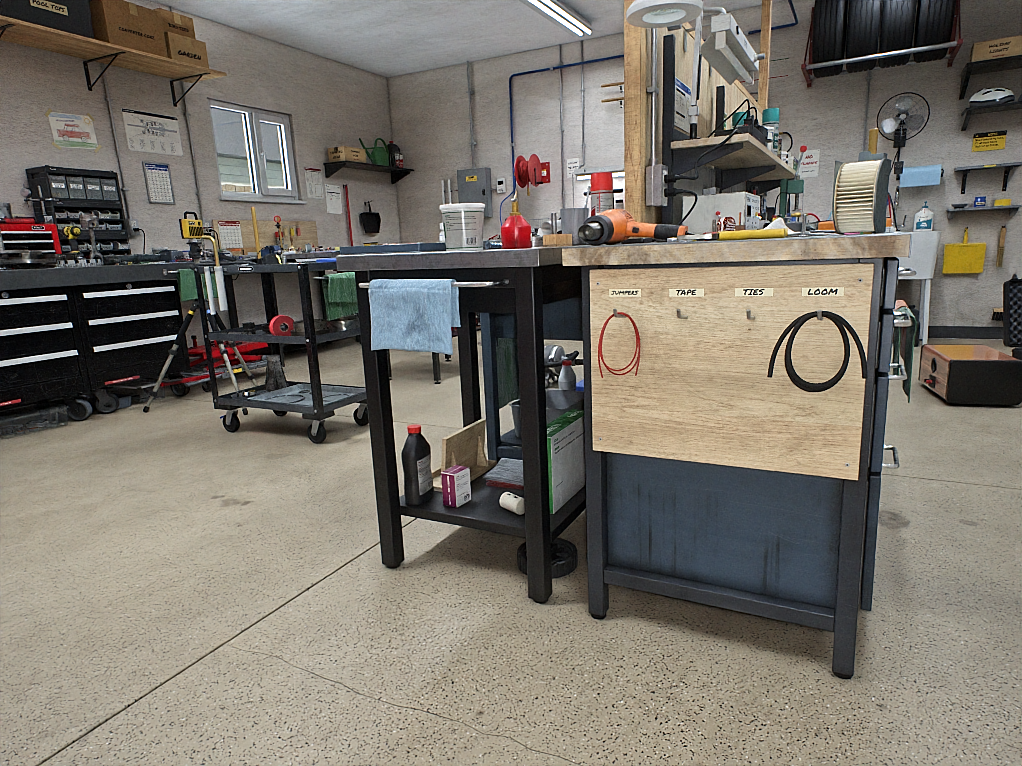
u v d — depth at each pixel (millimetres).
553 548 1920
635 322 1390
